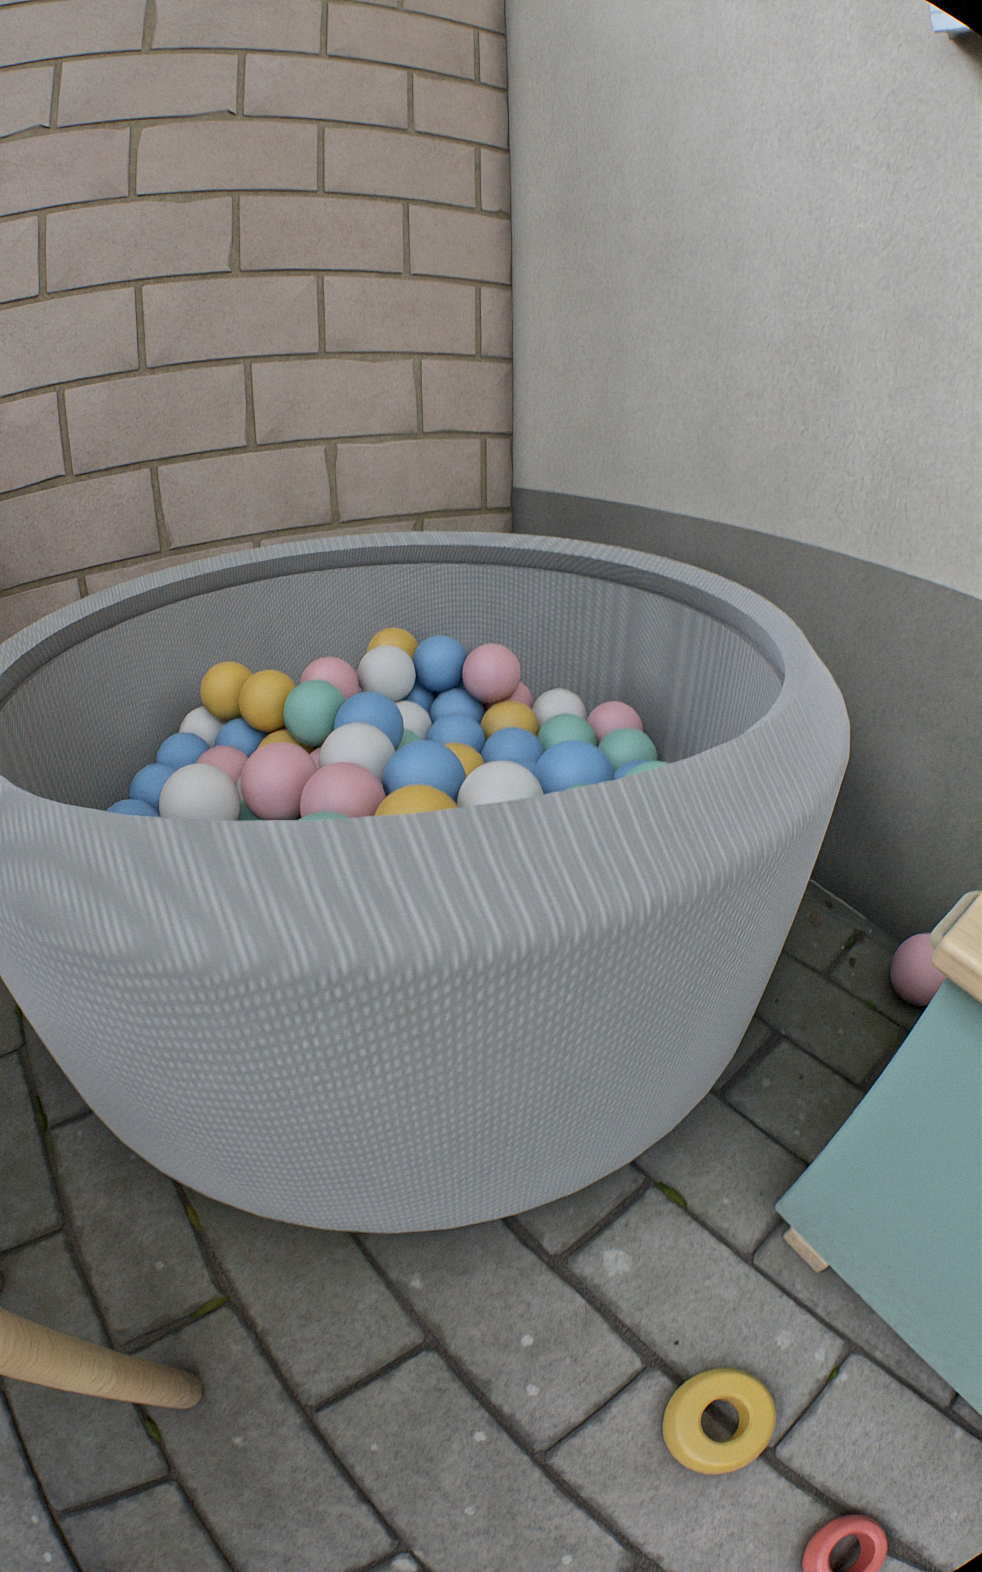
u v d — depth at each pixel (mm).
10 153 373
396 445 839
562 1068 266
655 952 244
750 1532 163
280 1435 234
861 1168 265
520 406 876
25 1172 364
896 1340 246
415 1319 309
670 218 511
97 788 633
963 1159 206
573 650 800
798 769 286
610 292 637
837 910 615
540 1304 313
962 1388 186
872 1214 259
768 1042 484
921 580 453
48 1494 164
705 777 254
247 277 621
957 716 458
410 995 217
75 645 584
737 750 267
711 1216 355
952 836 487
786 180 377
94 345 576
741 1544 158
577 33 437
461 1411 254
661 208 513
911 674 491
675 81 393
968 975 184
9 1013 498
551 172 614
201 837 218
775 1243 329
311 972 208
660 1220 358
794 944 578
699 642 625
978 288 290
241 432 727
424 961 211
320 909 211
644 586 686
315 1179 297
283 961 207
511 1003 230
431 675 741
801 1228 313
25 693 493
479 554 797
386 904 213
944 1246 213
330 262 656
